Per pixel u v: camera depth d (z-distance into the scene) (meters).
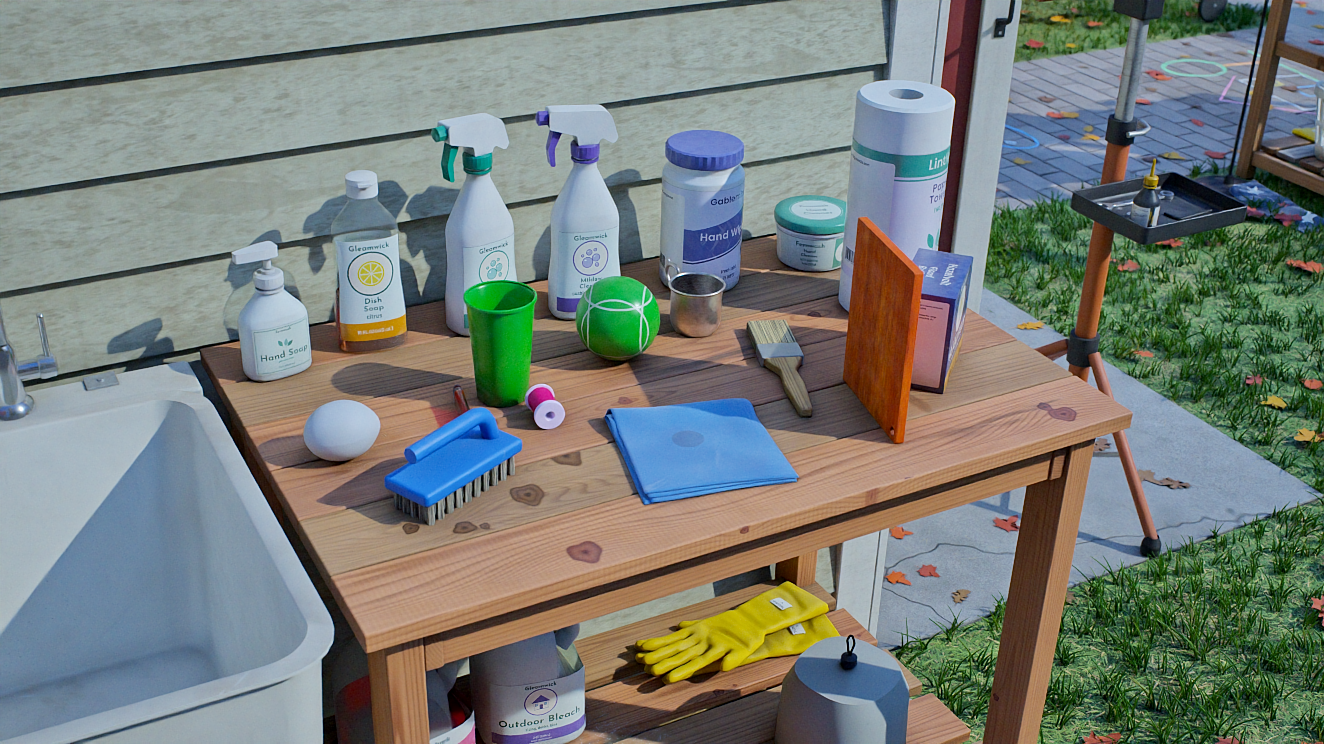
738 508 1.525
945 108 1.784
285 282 1.831
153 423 1.695
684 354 1.815
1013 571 1.879
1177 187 2.881
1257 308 3.991
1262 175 4.803
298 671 1.288
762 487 1.561
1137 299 3.984
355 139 1.800
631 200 2.023
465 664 2.240
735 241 1.942
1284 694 2.615
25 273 1.669
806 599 2.296
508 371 1.666
